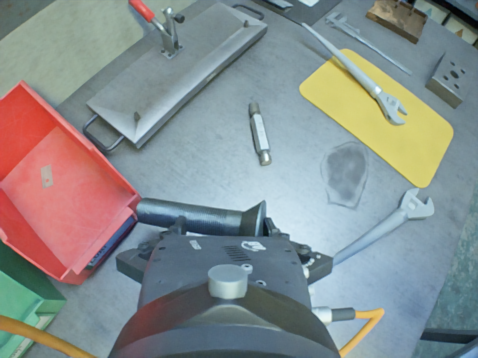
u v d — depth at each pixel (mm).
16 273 292
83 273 352
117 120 440
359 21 628
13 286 349
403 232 416
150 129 439
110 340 337
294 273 157
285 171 451
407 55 589
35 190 413
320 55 565
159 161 449
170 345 66
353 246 374
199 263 161
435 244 408
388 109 492
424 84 554
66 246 380
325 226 416
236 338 68
